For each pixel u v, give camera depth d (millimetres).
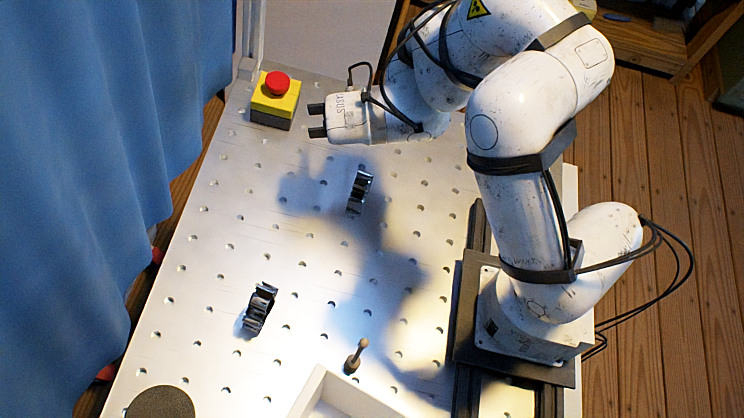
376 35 1901
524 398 865
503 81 528
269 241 911
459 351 843
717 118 2454
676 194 2202
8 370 526
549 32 556
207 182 941
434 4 708
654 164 2256
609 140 2274
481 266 919
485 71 651
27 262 486
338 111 782
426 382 849
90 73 516
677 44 2434
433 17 654
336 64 1970
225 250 889
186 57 766
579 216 667
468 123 552
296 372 820
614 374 1790
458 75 662
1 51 387
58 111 504
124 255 769
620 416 1731
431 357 869
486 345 850
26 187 437
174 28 697
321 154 1010
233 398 788
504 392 864
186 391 781
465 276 905
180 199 1800
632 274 1985
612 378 1783
